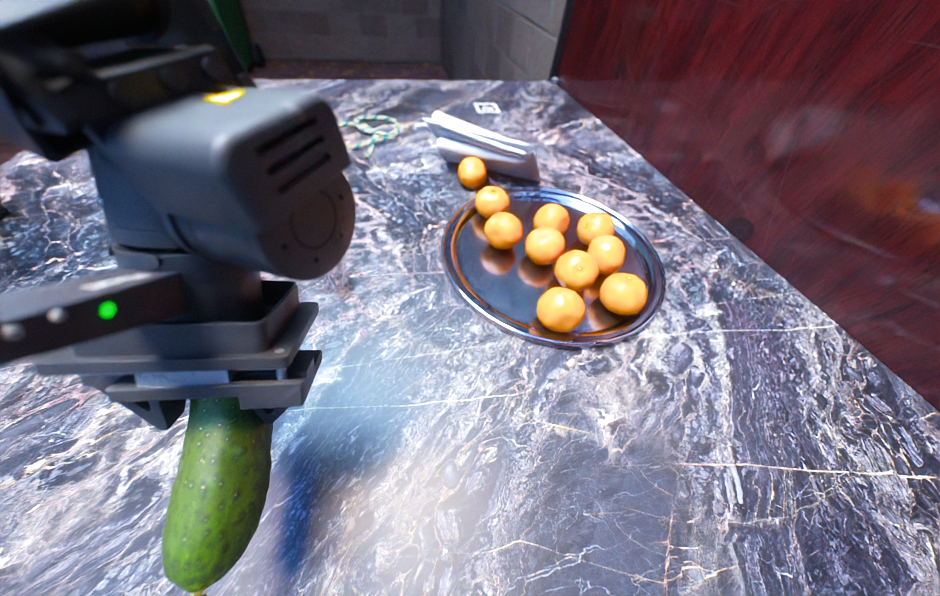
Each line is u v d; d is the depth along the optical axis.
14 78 0.085
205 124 0.096
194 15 0.131
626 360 0.388
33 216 0.484
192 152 0.091
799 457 0.326
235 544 0.173
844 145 0.422
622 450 0.319
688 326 0.430
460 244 0.509
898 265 0.388
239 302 0.169
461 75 2.878
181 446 0.294
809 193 0.464
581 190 0.646
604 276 0.483
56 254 0.437
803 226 0.476
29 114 0.091
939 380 0.368
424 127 0.795
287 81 0.944
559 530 0.272
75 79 0.093
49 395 0.316
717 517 0.286
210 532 0.166
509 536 0.267
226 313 0.164
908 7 0.357
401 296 0.430
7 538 0.245
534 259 0.469
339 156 0.132
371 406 0.330
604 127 0.877
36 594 0.227
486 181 0.644
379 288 0.437
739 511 0.291
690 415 0.348
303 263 0.136
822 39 0.430
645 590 0.250
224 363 0.158
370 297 0.426
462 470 0.297
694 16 0.599
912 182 0.370
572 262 0.425
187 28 0.136
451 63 3.243
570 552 0.263
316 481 0.283
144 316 0.128
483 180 0.598
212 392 0.162
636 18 0.733
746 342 0.419
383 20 3.349
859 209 0.415
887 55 0.377
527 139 0.791
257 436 0.199
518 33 1.578
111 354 0.149
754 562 0.267
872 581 0.264
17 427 0.295
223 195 0.098
